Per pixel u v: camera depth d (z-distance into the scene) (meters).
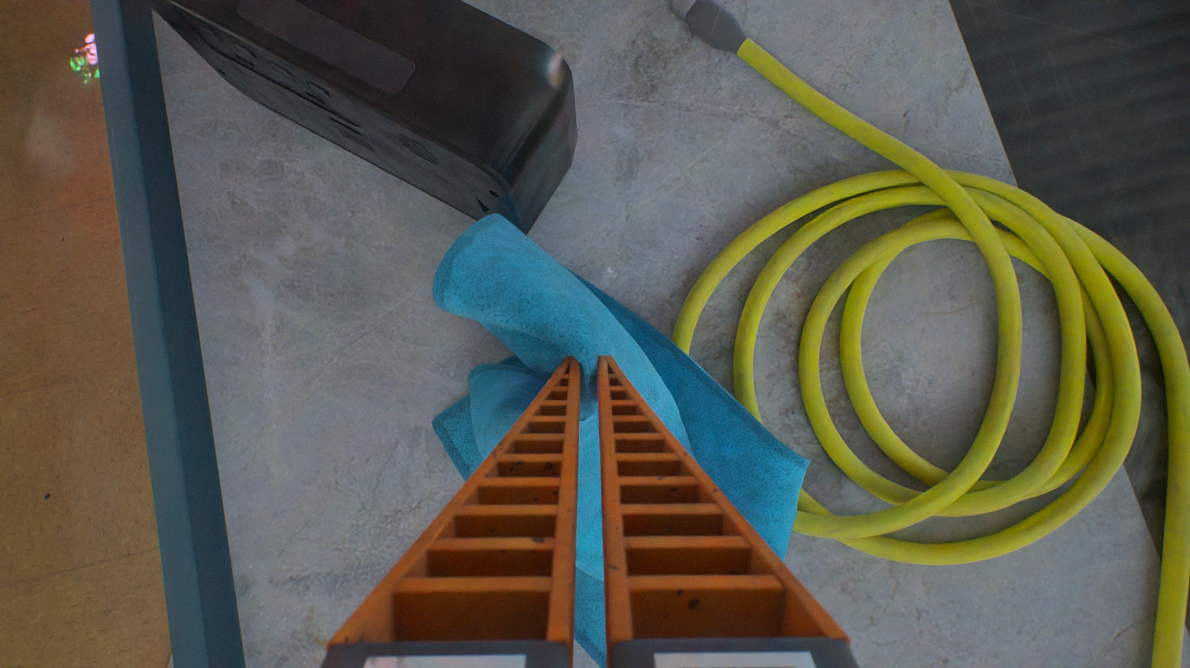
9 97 1.188
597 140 0.287
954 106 0.288
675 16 0.297
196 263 0.279
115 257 1.135
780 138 0.286
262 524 0.260
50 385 1.098
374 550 0.258
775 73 0.282
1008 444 0.263
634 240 0.279
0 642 1.030
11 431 1.085
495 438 0.204
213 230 0.281
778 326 0.272
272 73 0.233
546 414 0.146
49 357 1.106
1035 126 0.287
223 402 0.269
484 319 0.180
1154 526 0.258
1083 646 0.250
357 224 0.281
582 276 0.276
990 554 0.249
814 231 0.270
